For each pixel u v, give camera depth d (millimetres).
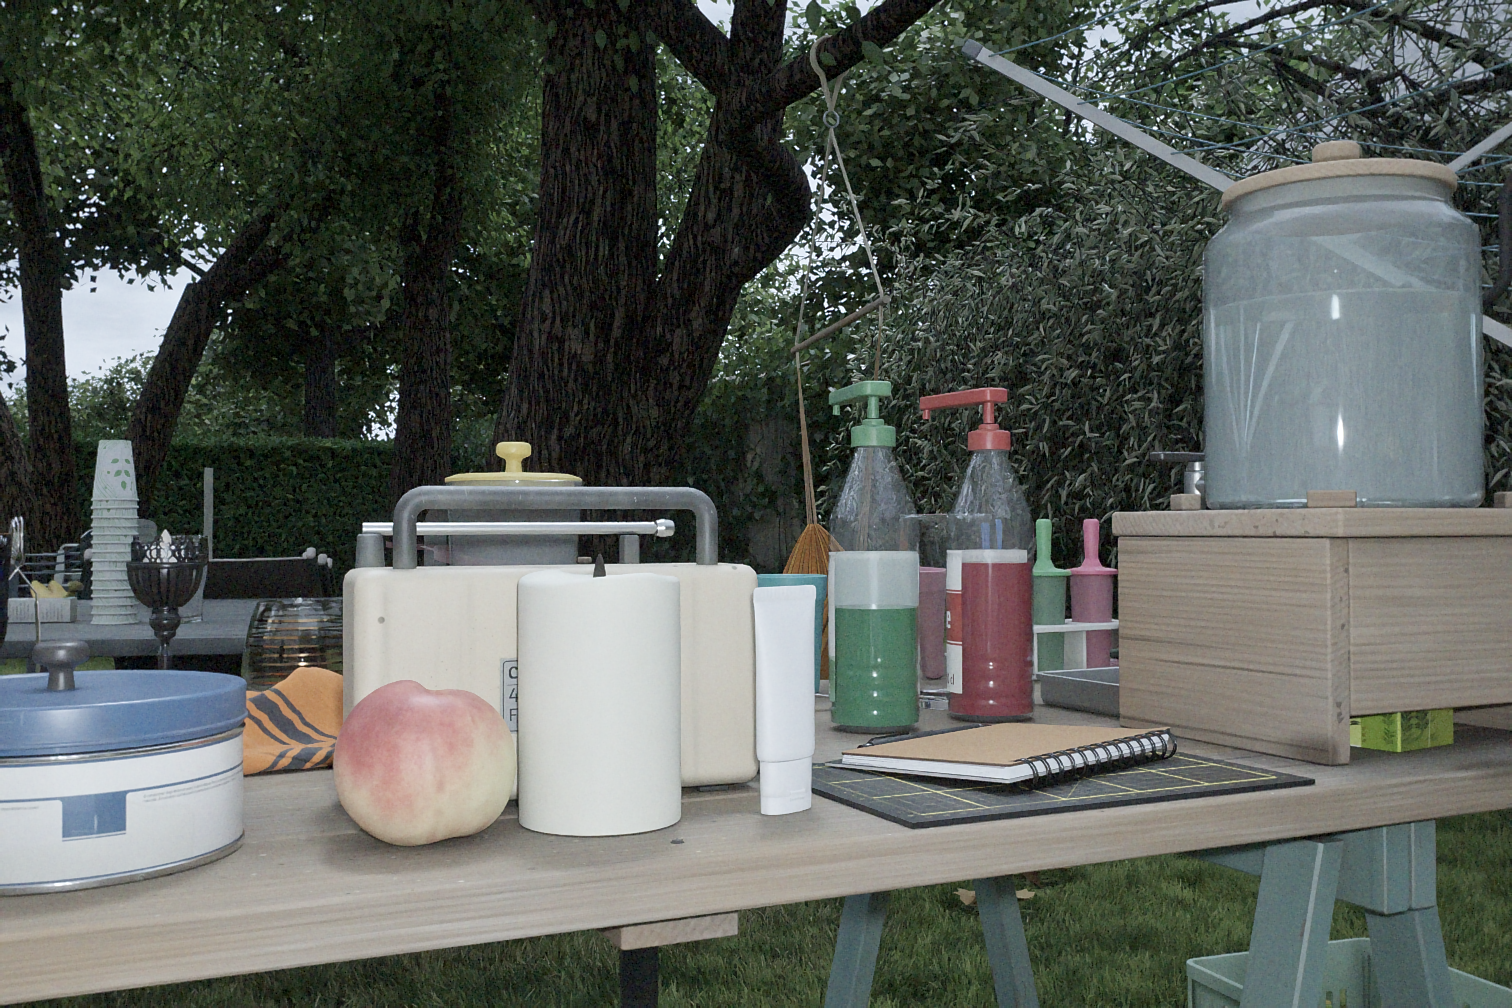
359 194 12251
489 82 12574
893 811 731
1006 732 927
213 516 17815
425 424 13027
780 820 726
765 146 5544
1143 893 3576
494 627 756
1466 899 3464
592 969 2807
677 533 12341
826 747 968
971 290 7040
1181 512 999
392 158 12466
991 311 6933
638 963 2367
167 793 616
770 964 2916
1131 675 1045
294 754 877
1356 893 881
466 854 653
